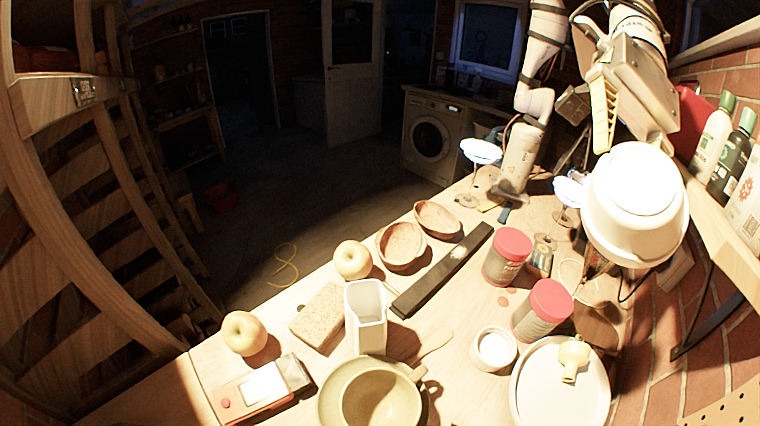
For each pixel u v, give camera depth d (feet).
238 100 20.244
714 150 0.360
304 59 10.502
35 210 0.278
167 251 2.156
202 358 1.011
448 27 6.136
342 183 7.760
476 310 1.329
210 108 7.514
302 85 10.179
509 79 5.878
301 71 10.825
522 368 1.013
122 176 1.446
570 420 0.757
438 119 6.573
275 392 0.884
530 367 1.010
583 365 0.957
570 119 0.837
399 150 9.854
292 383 0.922
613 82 0.375
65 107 0.381
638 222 0.322
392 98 17.970
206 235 5.797
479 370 1.062
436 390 0.998
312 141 10.501
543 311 0.971
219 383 0.931
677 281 0.728
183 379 0.897
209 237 5.745
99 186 2.068
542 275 1.469
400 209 6.818
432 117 6.564
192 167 8.997
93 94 0.671
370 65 8.692
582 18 0.423
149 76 5.767
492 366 0.976
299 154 9.443
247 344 0.954
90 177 1.177
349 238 5.905
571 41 3.890
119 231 2.600
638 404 0.559
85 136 2.177
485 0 4.819
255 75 11.111
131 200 1.613
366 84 9.212
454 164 6.888
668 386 0.434
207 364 0.992
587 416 0.744
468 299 1.387
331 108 8.717
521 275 1.520
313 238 5.864
